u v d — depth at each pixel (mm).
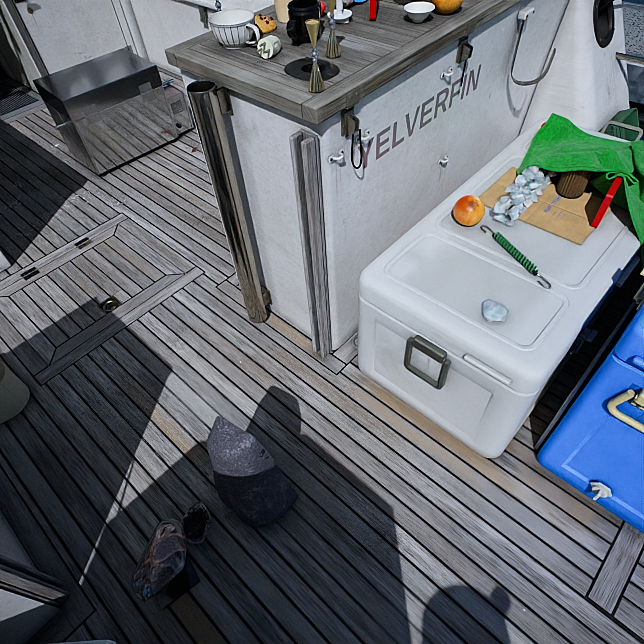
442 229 1242
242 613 1074
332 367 1489
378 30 1100
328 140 969
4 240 2003
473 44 1205
